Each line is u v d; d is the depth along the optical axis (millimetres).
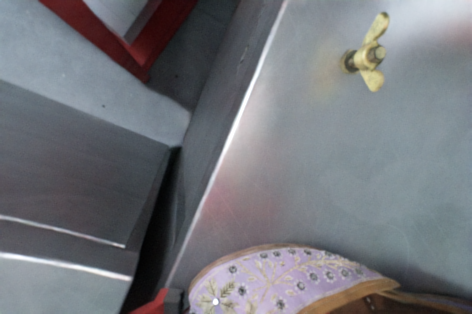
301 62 184
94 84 979
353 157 202
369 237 216
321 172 200
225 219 193
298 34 181
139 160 532
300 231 205
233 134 184
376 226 215
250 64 204
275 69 182
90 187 311
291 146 193
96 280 184
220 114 268
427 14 194
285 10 177
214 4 1005
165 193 682
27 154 335
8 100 586
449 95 207
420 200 218
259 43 201
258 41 217
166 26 852
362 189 208
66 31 942
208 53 1028
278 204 198
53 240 195
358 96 195
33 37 931
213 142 242
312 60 185
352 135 199
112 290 187
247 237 198
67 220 228
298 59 183
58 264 178
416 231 222
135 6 740
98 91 985
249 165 190
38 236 194
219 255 197
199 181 233
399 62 196
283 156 193
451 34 199
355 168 204
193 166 321
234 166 188
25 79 945
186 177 349
